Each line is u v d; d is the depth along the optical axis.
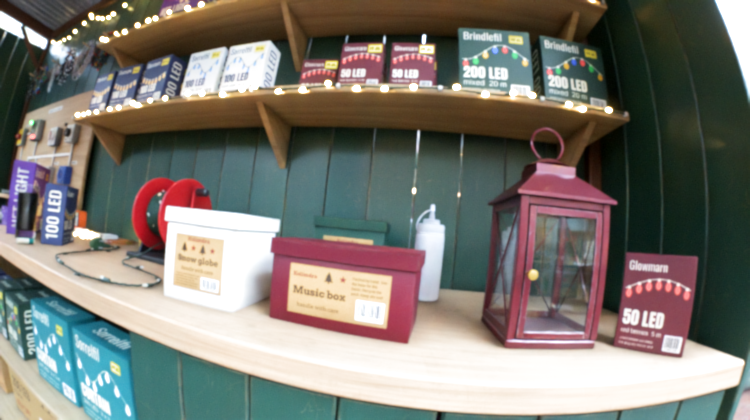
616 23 0.546
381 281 0.346
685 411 0.199
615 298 0.573
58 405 0.439
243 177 0.882
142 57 0.945
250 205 0.870
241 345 0.278
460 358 0.296
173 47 0.903
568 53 0.570
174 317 0.307
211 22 0.780
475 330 0.403
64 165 1.026
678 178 0.397
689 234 0.363
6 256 0.396
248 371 0.275
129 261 0.570
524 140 0.756
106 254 0.590
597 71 0.557
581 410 0.219
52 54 1.254
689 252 0.359
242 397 0.286
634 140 0.537
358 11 0.739
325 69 0.729
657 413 0.209
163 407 0.304
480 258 0.756
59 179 0.971
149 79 0.747
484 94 0.547
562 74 0.570
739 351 0.207
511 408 0.232
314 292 0.363
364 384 0.256
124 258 0.591
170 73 0.740
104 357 0.450
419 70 0.619
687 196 0.372
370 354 0.294
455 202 0.777
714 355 0.219
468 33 0.616
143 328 0.301
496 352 0.315
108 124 0.856
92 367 0.459
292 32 0.776
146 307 0.316
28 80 1.224
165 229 0.619
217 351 0.282
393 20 0.766
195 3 0.781
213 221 0.376
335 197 0.830
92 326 0.519
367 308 0.347
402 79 0.624
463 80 0.611
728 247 0.268
